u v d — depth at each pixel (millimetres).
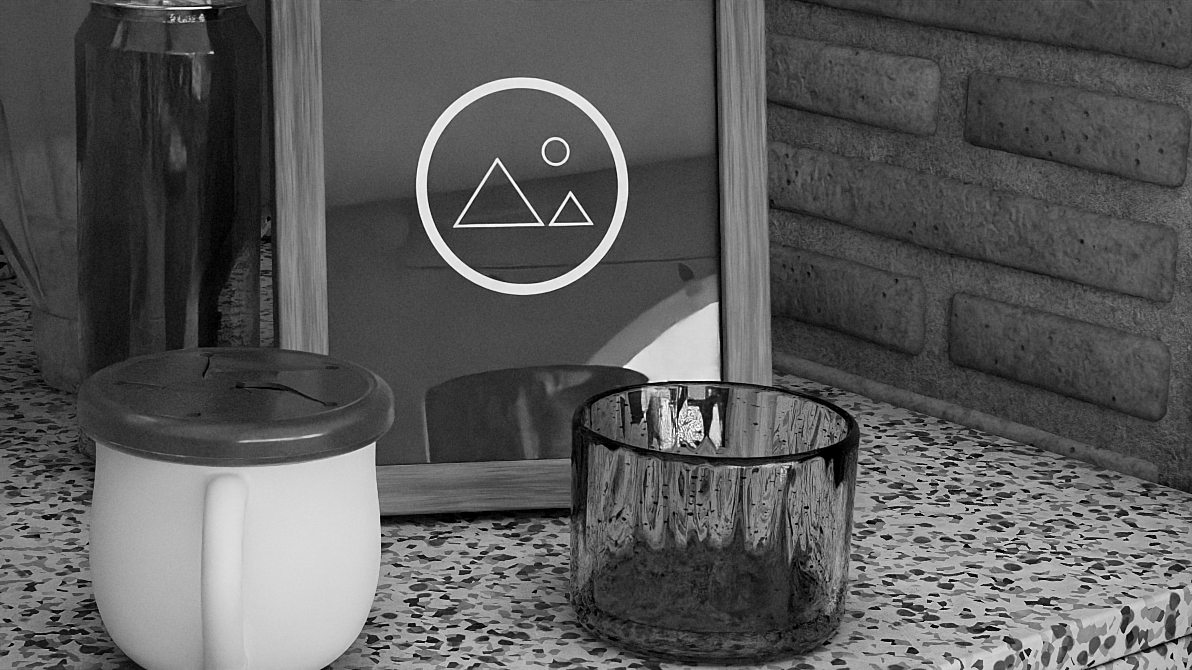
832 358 1249
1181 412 1119
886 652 935
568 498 1053
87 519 1036
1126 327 1133
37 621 937
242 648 847
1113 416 1143
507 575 994
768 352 1070
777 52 1242
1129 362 1128
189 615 859
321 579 867
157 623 864
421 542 1024
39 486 1071
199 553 855
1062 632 964
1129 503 1096
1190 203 1103
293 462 849
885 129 1209
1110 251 1129
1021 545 1044
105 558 873
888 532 1053
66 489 1069
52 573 981
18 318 1302
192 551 855
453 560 1007
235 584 829
